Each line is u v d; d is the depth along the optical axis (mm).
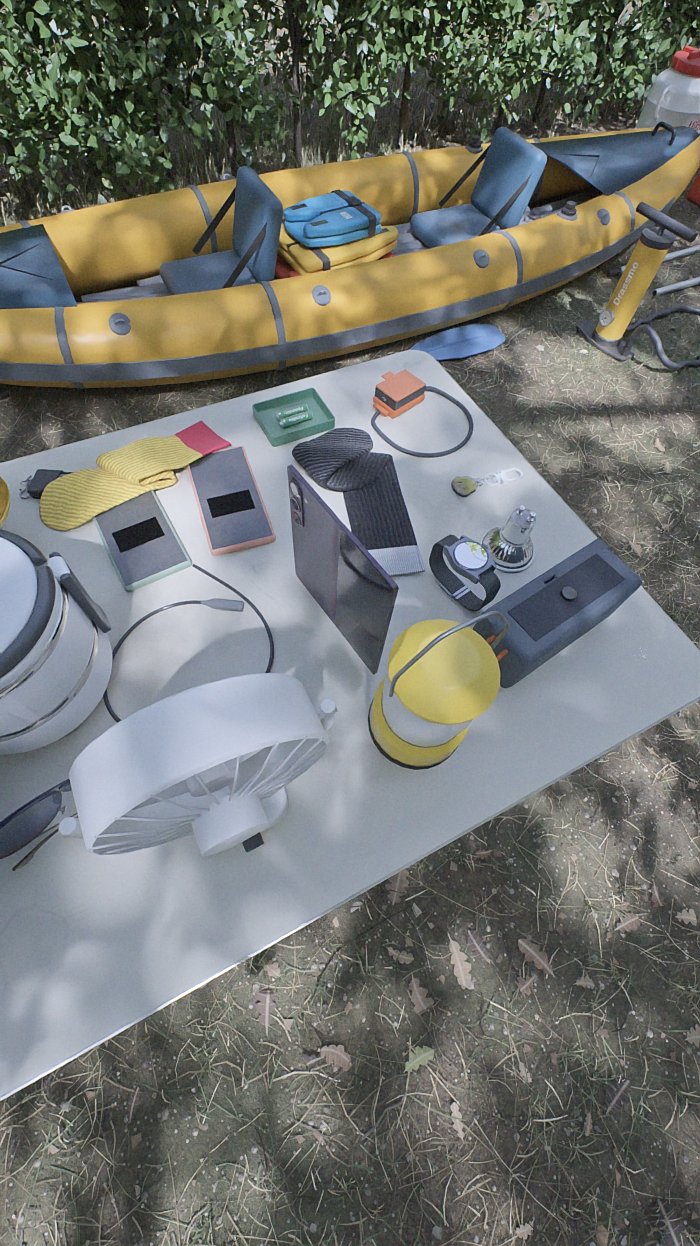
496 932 990
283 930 382
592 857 1064
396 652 348
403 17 2182
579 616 447
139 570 522
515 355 1909
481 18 2327
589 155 2143
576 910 1015
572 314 2060
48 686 371
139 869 398
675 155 2153
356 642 479
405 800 432
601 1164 835
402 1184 814
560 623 441
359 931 980
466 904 1011
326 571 449
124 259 1840
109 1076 862
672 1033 924
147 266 1903
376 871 404
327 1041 899
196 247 1866
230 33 1895
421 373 716
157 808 353
